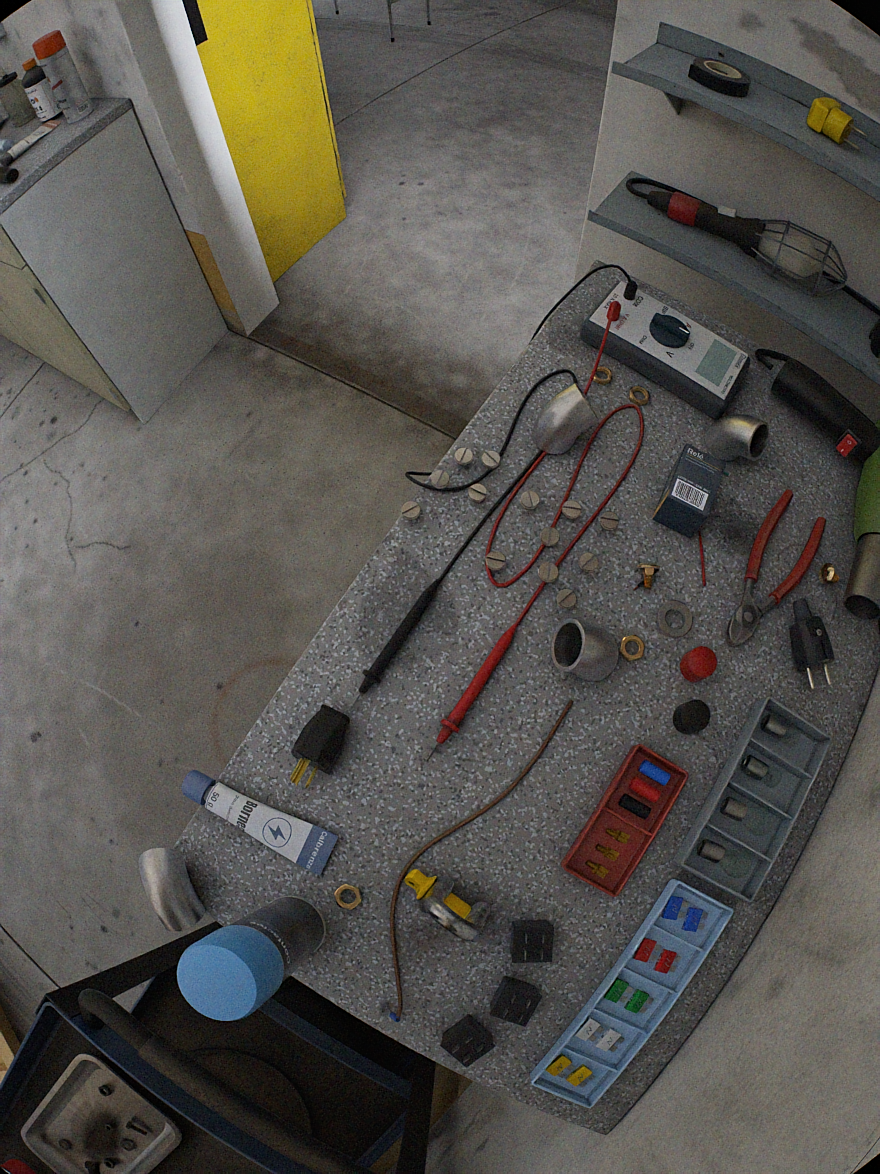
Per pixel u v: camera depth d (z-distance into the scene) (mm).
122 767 1341
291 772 475
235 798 451
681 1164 262
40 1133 411
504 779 467
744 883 427
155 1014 761
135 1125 430
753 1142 226
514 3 2562
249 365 1657
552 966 420
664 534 520
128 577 1482
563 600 492
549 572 496
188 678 1400
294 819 453
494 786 466
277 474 1545
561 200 1834
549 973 419
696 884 433
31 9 644
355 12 2566
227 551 1489
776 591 488
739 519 521
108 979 547
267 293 1645
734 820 444
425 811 462
